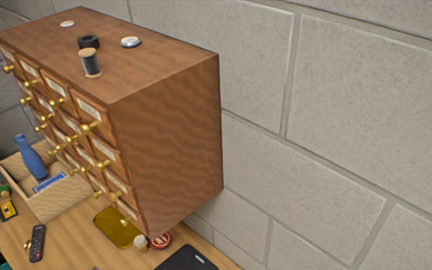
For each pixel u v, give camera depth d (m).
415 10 0.333
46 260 1.104
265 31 0.484
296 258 0.800
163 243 1.107
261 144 0.647
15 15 1.220
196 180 0.740
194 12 0.562
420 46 0.352
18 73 0.730
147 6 0.641
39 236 1.150
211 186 0.800
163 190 0.674
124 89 0.501
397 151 0.447
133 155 0.562
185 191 0.732
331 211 0.615
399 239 0.534
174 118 0.585
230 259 1.088
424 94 0.378
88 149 0.668
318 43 0.436
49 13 0.990
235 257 1.062
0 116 1.578
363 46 0.396
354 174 0.527
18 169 1.329
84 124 0.534
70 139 0.659
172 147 0.623
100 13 0.764
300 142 0.569
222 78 0.613
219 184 0.823
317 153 0.556
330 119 0.496
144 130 0.549
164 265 1.058
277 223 0.773
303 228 0.710
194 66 0.552
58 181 1.174
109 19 0.730
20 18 1.199
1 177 1.348
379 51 0.386
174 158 0.645
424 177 0.440
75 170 0.860
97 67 0.526
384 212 0.527
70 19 0.746
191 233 1.163
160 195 0.675
